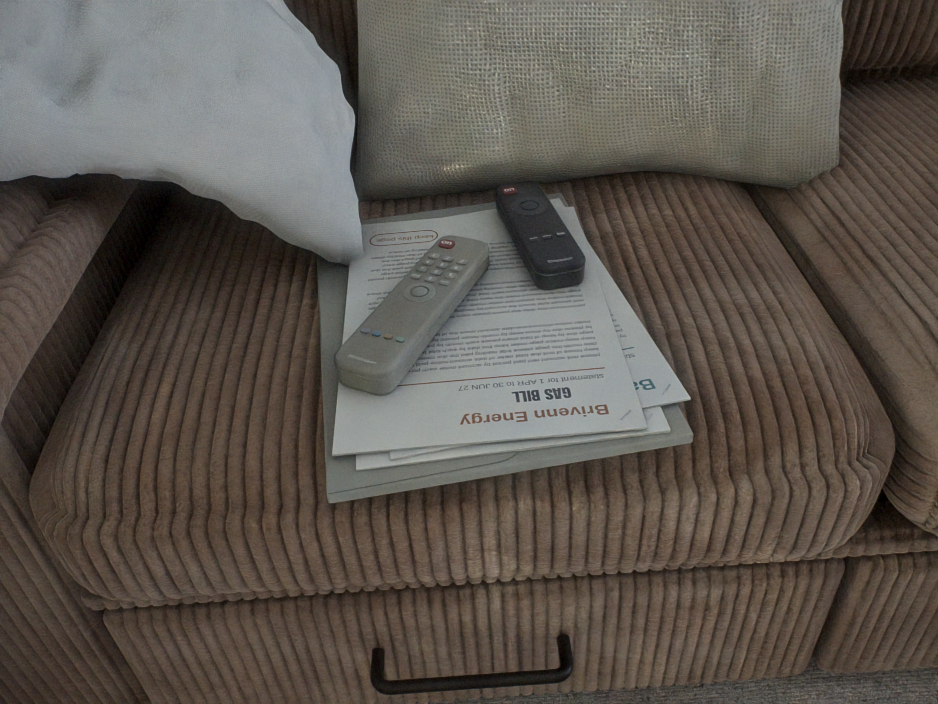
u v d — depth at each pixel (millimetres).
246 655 739
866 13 897
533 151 788
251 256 760
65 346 701
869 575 709
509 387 571
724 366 609
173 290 727
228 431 602
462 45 753
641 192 811
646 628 736
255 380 632
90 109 533
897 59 938
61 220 623
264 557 590
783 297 669
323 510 575
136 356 663
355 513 572
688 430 536
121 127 546
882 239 726
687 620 726
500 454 529
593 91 762
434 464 526
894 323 661
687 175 840
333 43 893
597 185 830
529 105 769
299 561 592
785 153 809
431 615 712
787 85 775
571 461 530
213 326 682
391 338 584
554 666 771
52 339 680
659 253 721
